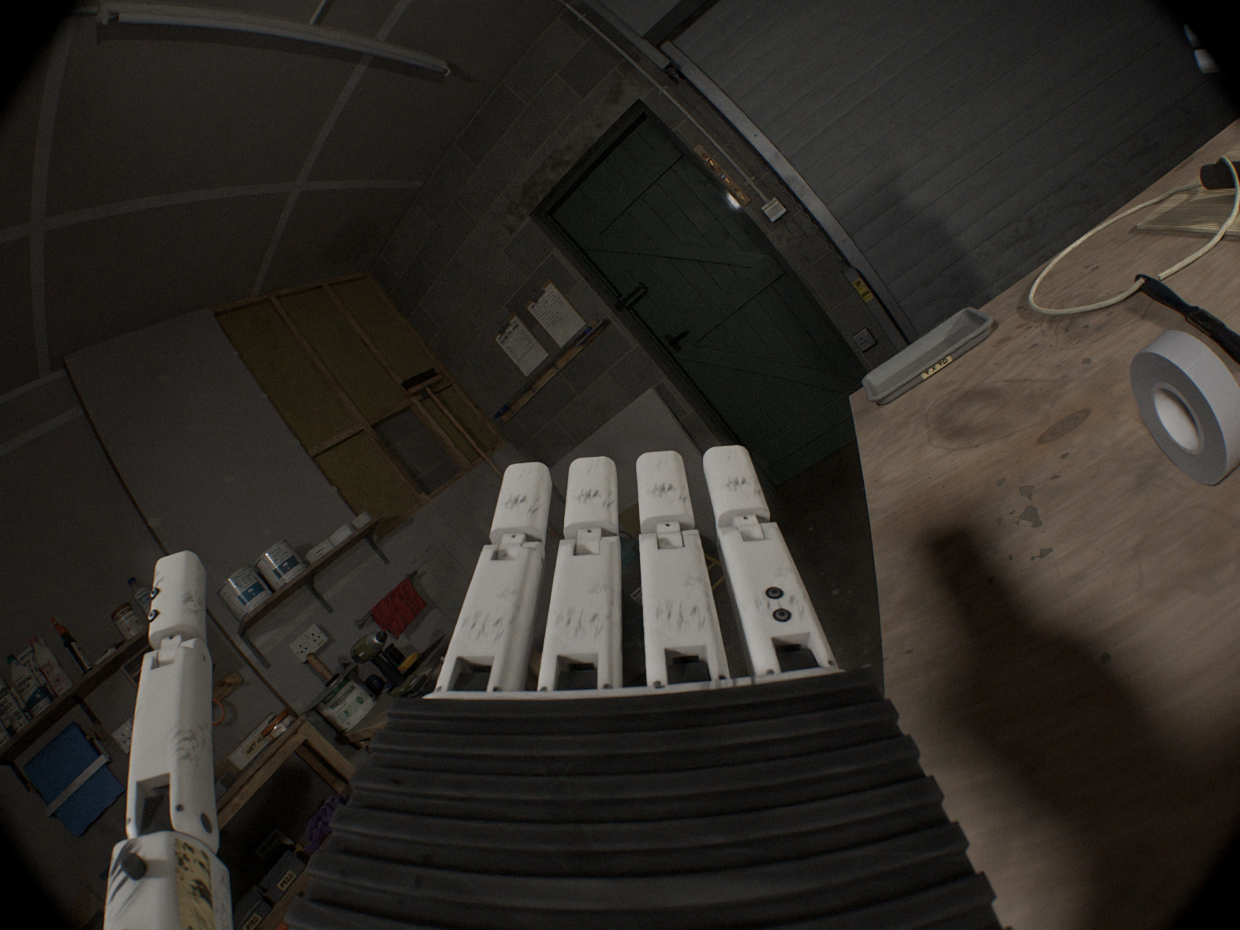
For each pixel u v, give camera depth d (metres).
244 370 1.996
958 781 0.151
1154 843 0.071
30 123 0.558
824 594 1.679
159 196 1.219
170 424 1.614
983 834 0.124
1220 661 0.090
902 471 0.386
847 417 2.498
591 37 1.926
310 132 1.595
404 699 0.068
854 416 0.566
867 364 2.210
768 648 0.087
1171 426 0.154
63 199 0.850
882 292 1.960
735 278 2.421
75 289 1.147
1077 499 0.209
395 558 2.172
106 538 1.290
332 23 1.180
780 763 0.053
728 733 0.059
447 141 2.365
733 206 2.207
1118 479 0.192
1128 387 0.225
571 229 2.594
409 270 2.860
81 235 1.017
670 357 2.664
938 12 1.339
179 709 0.069
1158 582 0.136
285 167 1.657
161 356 1.677
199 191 1.372
